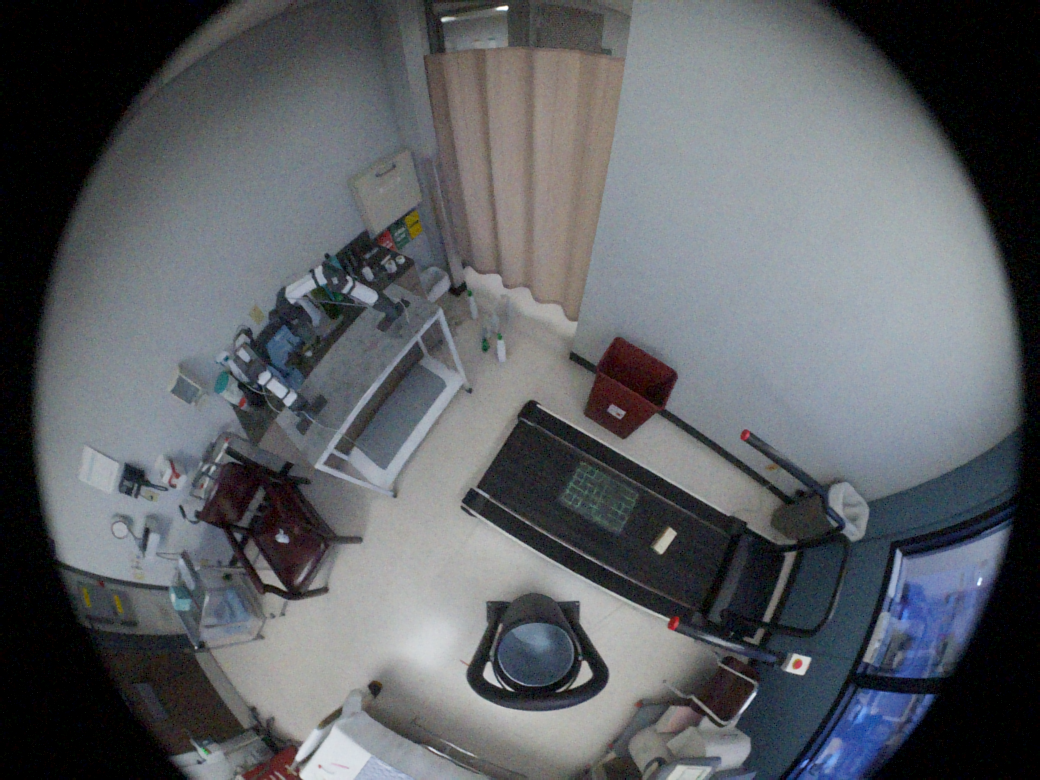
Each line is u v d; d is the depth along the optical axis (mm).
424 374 1941
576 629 1254
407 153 1354
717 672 1110
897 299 484
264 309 1250
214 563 1370
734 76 394
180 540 1020
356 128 1042
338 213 1341
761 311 1047
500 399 2226
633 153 866
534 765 1165
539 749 1236
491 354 2371
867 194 362
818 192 514
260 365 851
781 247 777
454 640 1586
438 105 1319
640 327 1640
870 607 698
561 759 1188
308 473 1984
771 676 1091
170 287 637
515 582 1751
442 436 2117
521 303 2569
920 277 339
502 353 2221
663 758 806
